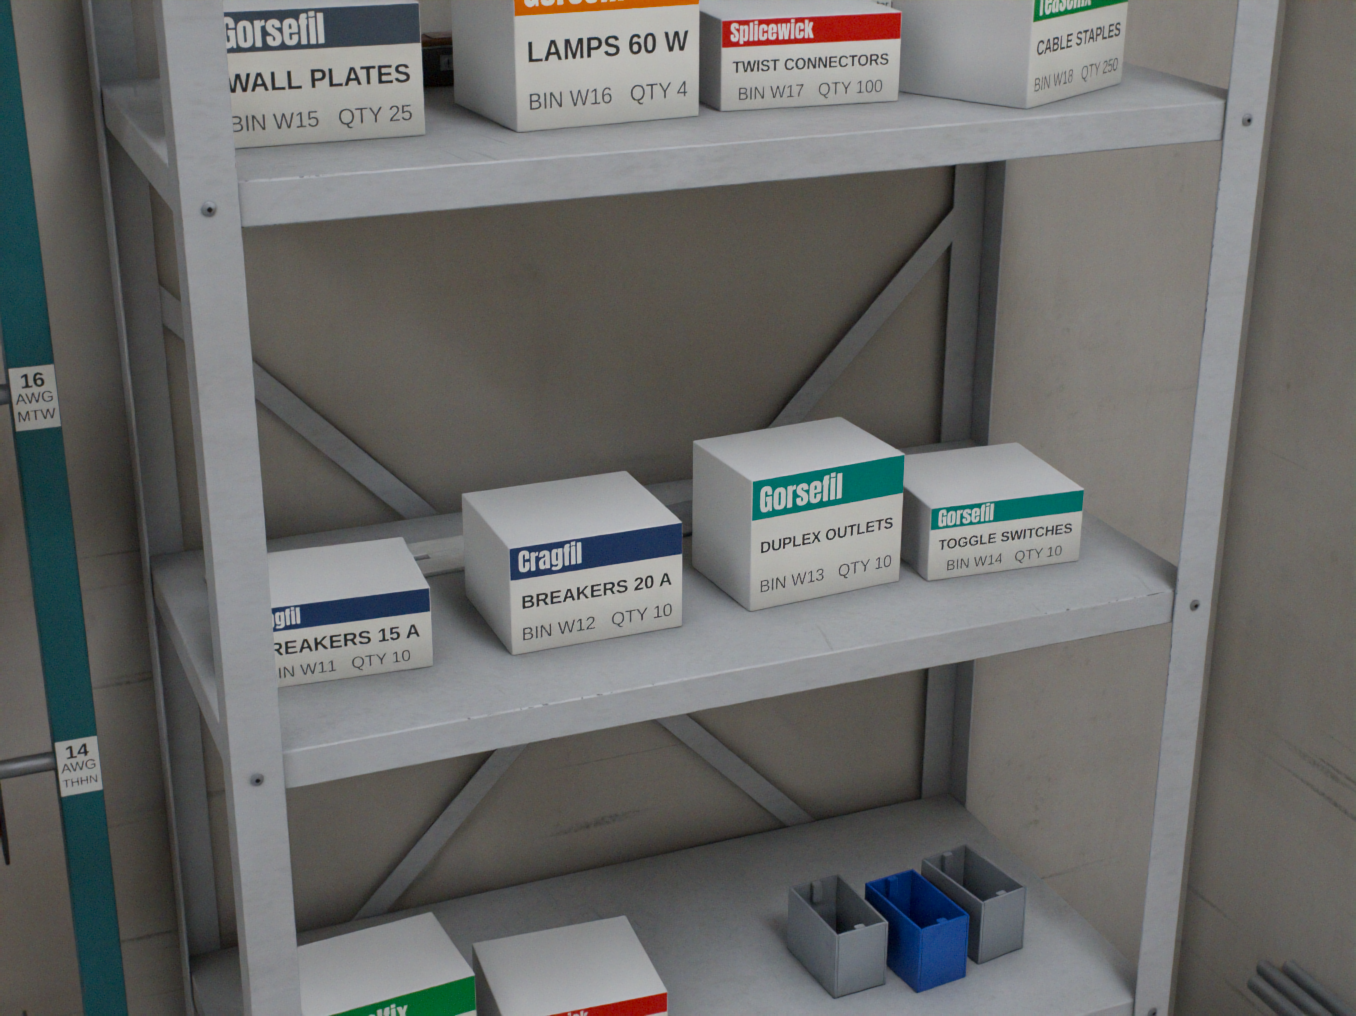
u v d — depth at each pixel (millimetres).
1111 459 2249
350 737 1525
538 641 1660
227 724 1474
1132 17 2064
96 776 1698
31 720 1871
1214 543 1777
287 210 1365
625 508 1700
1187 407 2265
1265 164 2191
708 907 2084
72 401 1784
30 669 1854
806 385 2051
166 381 1797
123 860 1955
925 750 2273
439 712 1563
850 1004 1932
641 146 1457
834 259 2028
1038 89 1595
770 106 1589
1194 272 2204
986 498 1793
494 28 1504
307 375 1858
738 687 1641
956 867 2069
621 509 1698
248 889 1527
